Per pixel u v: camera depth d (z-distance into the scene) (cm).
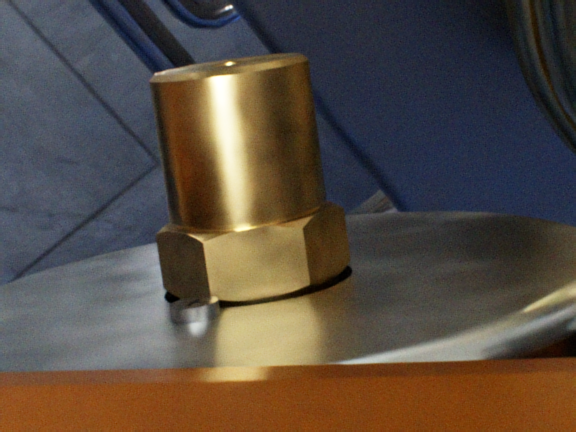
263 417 6.7
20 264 130.2
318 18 21.8
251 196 12.0
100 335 11.7
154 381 7.2
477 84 23.2
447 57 22.8
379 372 7.3
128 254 15.0
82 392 7.1
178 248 12.4
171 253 12.5
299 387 7.1
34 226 128.6
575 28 19.1
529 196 24.7
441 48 22.7
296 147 12.1
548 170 24.5
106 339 11.5
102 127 125.8
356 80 22.5
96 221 130.2
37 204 127.6
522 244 12.9
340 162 134.7
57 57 121.3
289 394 7.0
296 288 12.1
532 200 24.7
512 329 10.4
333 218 12.6
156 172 129.5
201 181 12.1
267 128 12.0
